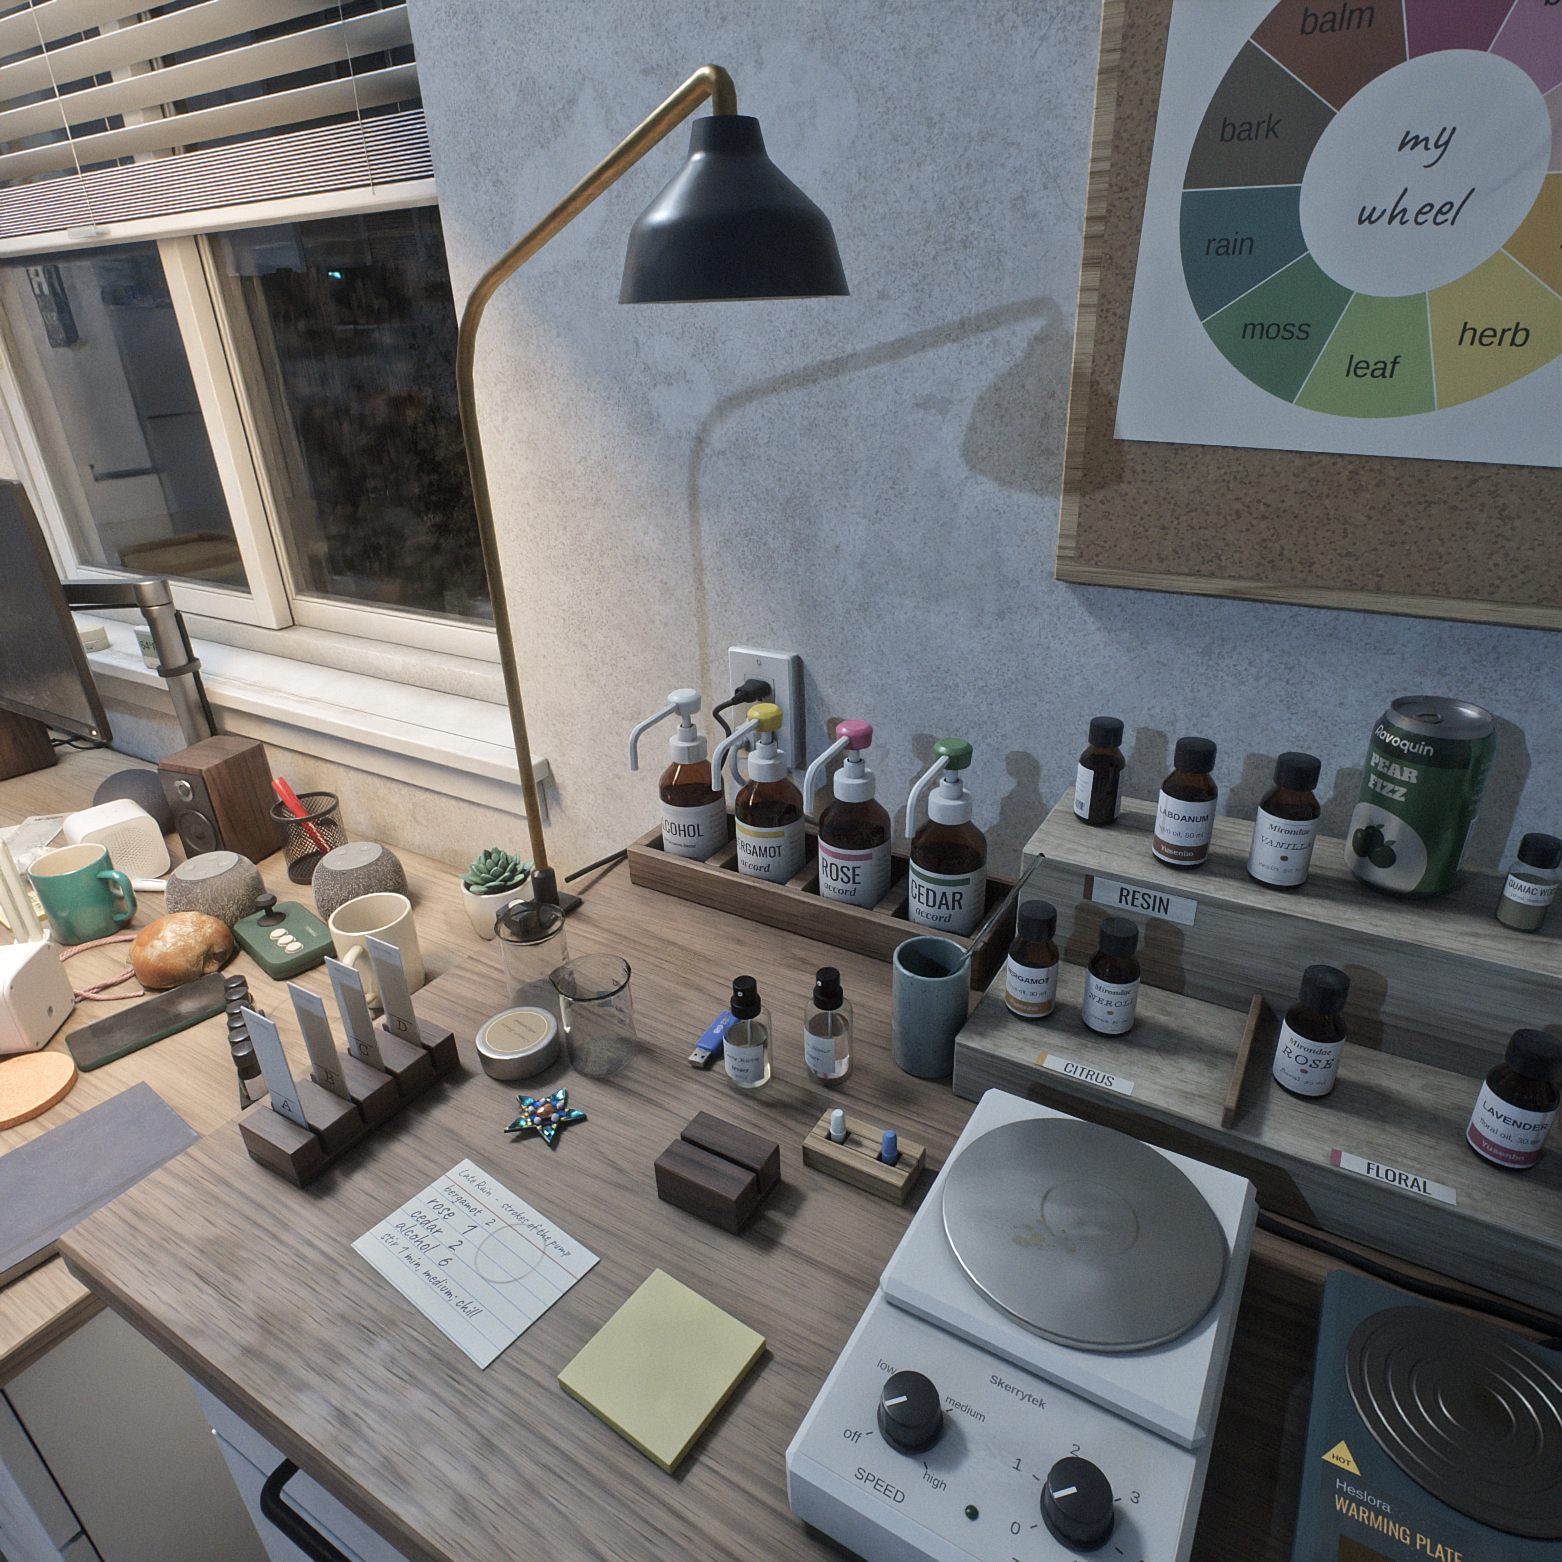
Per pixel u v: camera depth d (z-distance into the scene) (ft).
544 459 3.240
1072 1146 1.804
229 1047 3.265
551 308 2.996
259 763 4.329
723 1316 1.727
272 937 3.705
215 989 3.511
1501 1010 1.928
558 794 3.860
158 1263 1.896
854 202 2.416
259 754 4.323
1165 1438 1.398
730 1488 1.498
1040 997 2.163
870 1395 1.467
